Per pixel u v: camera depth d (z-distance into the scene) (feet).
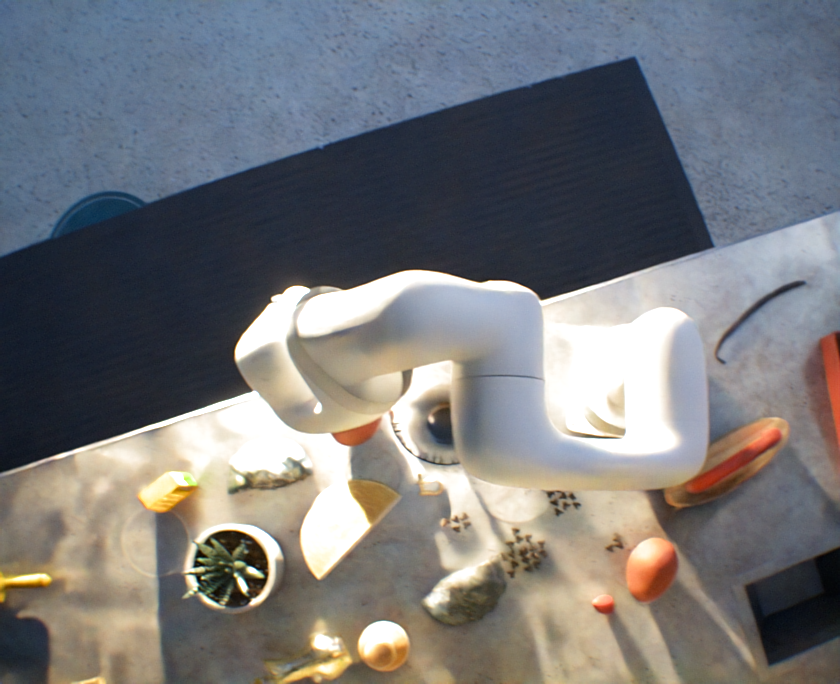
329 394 2.944
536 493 3.913
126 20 7.528
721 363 3.997
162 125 7.349
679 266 4.072
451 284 2.649
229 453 3.954
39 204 7.254
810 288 4.050
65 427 6.928
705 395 3.096
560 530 3.886
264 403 3.989
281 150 7.299
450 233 7.151
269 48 7.455
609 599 3.767
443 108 7.344
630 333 3.199
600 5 7.495
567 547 3.874
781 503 3.891
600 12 7.484
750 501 3.895
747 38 7.441
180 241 7.165
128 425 6.931
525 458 2.697
